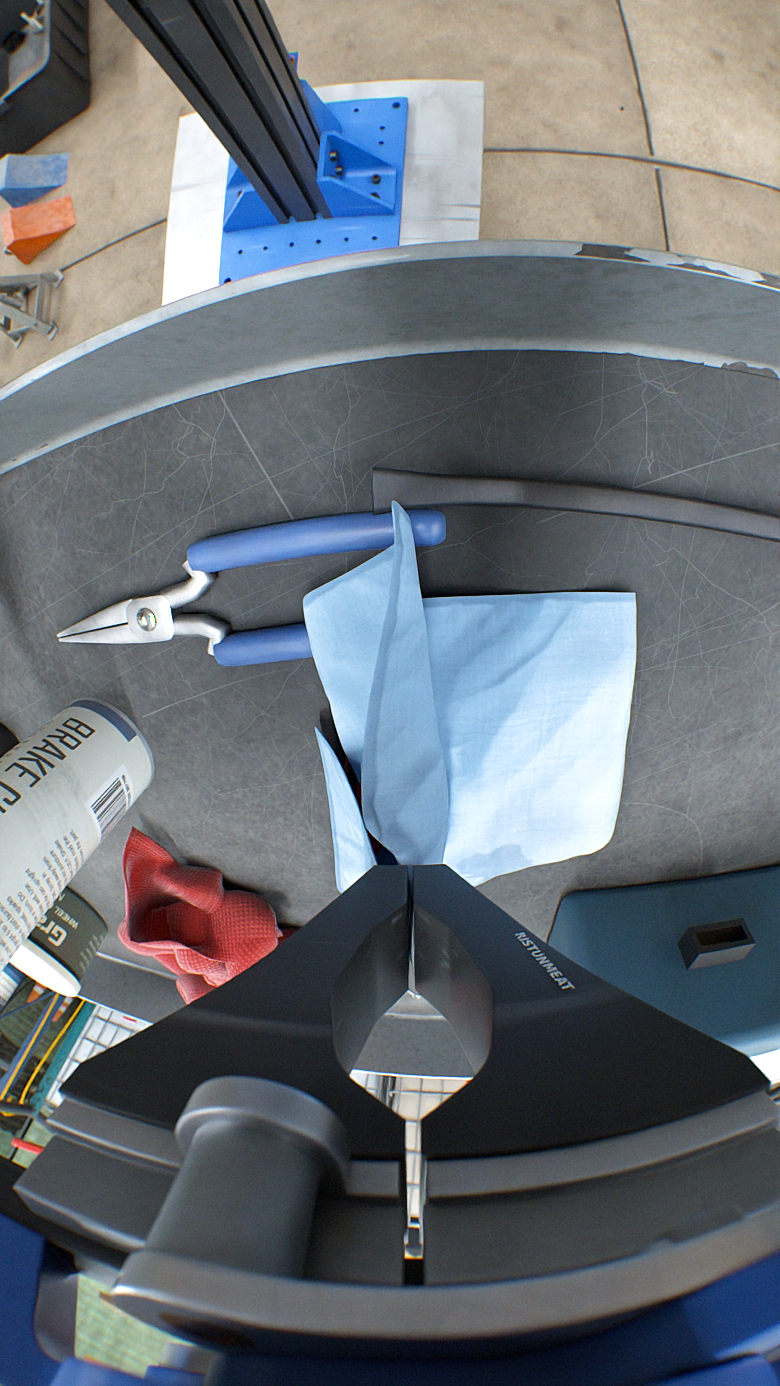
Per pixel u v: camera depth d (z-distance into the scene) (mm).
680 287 61
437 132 231
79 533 154
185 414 129
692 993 147
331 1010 53
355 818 175
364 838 127
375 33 318
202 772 208
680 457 117
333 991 57
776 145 313
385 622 109
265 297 71
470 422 123
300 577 155
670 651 150
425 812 118
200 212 287
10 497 147
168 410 128
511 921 75
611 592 139
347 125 227
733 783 175
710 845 196
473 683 148
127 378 99
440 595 153
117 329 70
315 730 177
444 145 239
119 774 182
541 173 484
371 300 80
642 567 138
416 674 122
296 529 137
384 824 113
